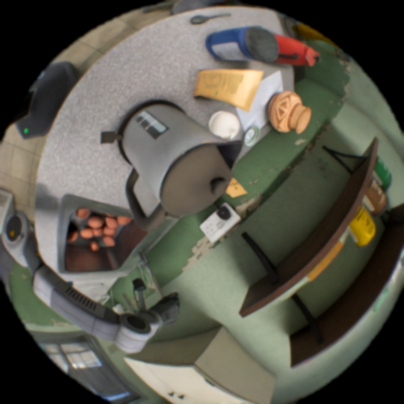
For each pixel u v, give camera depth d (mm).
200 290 517
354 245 255
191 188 149
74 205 236
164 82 174
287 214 424
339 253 289
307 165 407
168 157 124
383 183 119
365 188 149
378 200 131
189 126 141
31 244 72
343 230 181
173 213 174
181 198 154
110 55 58
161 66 138
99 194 280
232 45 93
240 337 380
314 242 275
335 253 203
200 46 119
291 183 433
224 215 466
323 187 365
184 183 138
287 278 241
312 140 400
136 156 163
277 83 281
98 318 107
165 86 183
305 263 226
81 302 108
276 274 323
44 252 204
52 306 59
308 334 211
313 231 360
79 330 373
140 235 576
